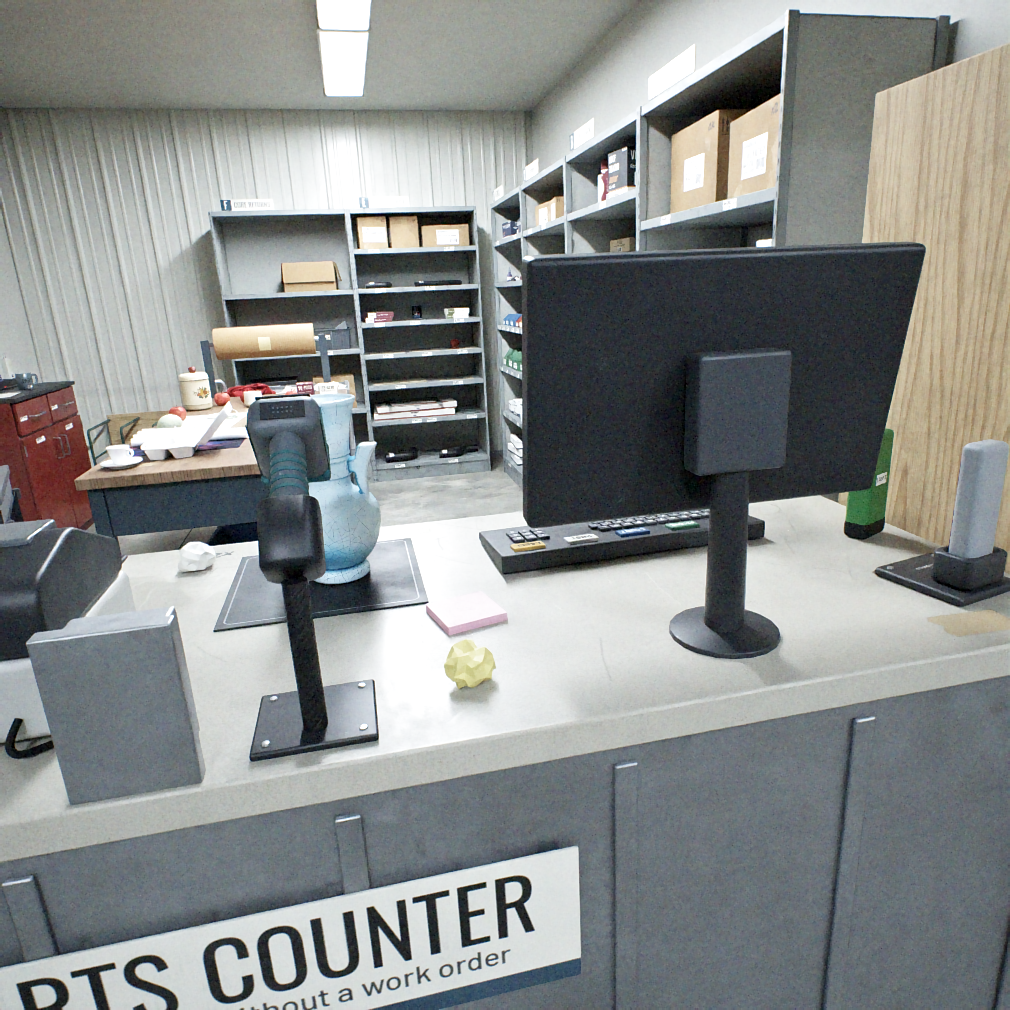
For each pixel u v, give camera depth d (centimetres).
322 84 446.1
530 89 489.6
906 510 111.5
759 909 78.1
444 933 67.8
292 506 59.6
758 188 198.1
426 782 62.6
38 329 515.9
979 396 96.2
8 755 63.4
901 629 78.4
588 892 71.9
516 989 71.8
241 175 517.8
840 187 182.1
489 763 63.5
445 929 67.7
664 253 66.5
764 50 185.7
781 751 72.5
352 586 96.3
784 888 78.0
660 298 67.6
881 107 107.6
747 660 73.5
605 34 389.8
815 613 83.1
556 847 69.4
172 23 346.7
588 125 302.3
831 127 177.3
